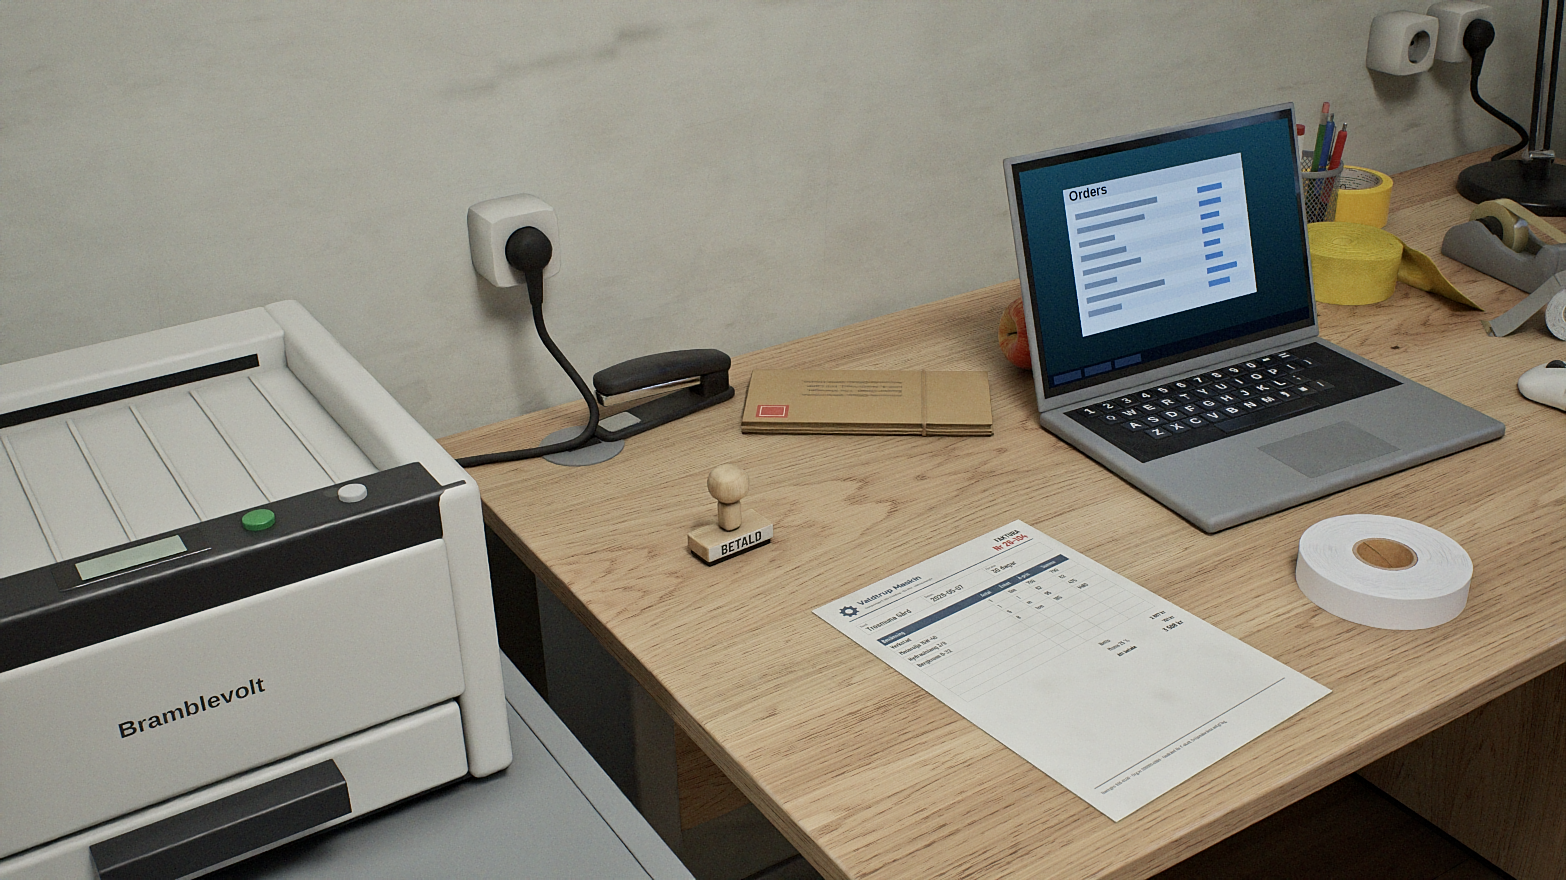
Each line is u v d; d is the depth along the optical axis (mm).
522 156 1417
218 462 1059
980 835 974
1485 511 1299
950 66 1630
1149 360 1484
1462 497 1319
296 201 1325
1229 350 1526
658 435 1453
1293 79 1907
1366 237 1707
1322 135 1734
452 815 1032
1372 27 1942
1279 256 1540
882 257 1676
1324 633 1153
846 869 951
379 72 1321
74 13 1184
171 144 1255
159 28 1219
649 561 1262
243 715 938
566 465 1405
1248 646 1139
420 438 1016
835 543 1279
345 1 1285
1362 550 1214
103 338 1283
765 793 1018
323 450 1070
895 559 1256
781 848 1934
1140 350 1479
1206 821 982
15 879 898
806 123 1563
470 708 1024
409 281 1404
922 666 1127
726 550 1253
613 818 1026
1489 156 2102
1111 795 1001
